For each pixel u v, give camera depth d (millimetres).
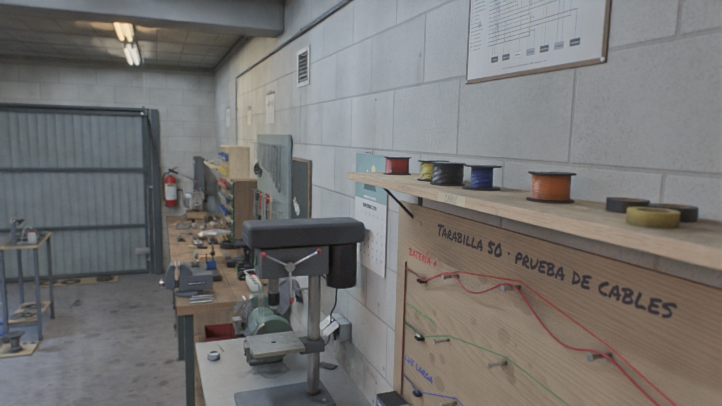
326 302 2455
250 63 4239
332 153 2312
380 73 1795
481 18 1226
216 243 4479
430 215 1441
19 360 4185
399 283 1640
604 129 903
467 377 1287
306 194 2680
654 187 815
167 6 2845
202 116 6837
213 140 6927
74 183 6444
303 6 2695
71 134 6364
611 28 883
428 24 1472
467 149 1304
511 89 1136
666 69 790
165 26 3035
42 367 4070
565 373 973
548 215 752
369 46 1881
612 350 869
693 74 751
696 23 745
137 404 3549
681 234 602
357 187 2010
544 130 1043
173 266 2986
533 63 1061
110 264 6712
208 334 4190
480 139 1250
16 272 6338
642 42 828
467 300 1278
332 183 2323
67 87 6236
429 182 1243
